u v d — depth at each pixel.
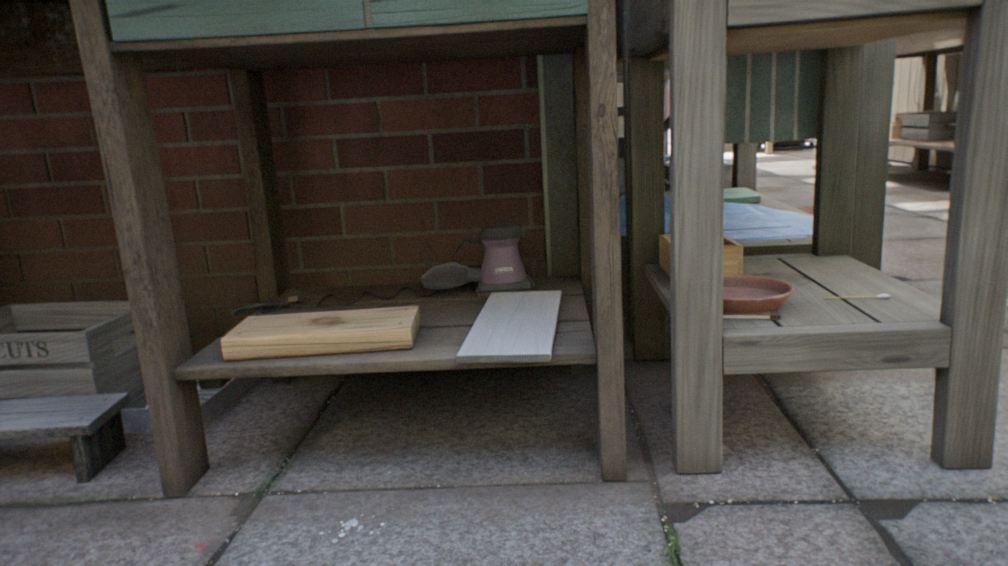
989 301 1.061
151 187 1.114
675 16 0.992
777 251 1.721
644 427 1.316
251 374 1.146
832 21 1.021
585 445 1.261
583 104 1.479
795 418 1.320
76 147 1.682
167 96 1.641
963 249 1.046
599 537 0.993
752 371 1.099
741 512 1.035
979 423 1.102
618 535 0.995
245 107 1.509
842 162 1.533
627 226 1.725
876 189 1.680
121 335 1.507
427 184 1.659
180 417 1.168
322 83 1.618
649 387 1.497
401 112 1.625
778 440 1.241
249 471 1.242
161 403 1.141
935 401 1.129
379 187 1.665
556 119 1.614
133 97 1.080
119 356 1.498
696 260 1.065
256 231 1.567
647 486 1.116
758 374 1.543
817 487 1.089
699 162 1.033
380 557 0.978
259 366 1.144
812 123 1.579
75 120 1.663
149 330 1.115
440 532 1.027
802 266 1.495
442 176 1.653
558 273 1.693
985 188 1.026
